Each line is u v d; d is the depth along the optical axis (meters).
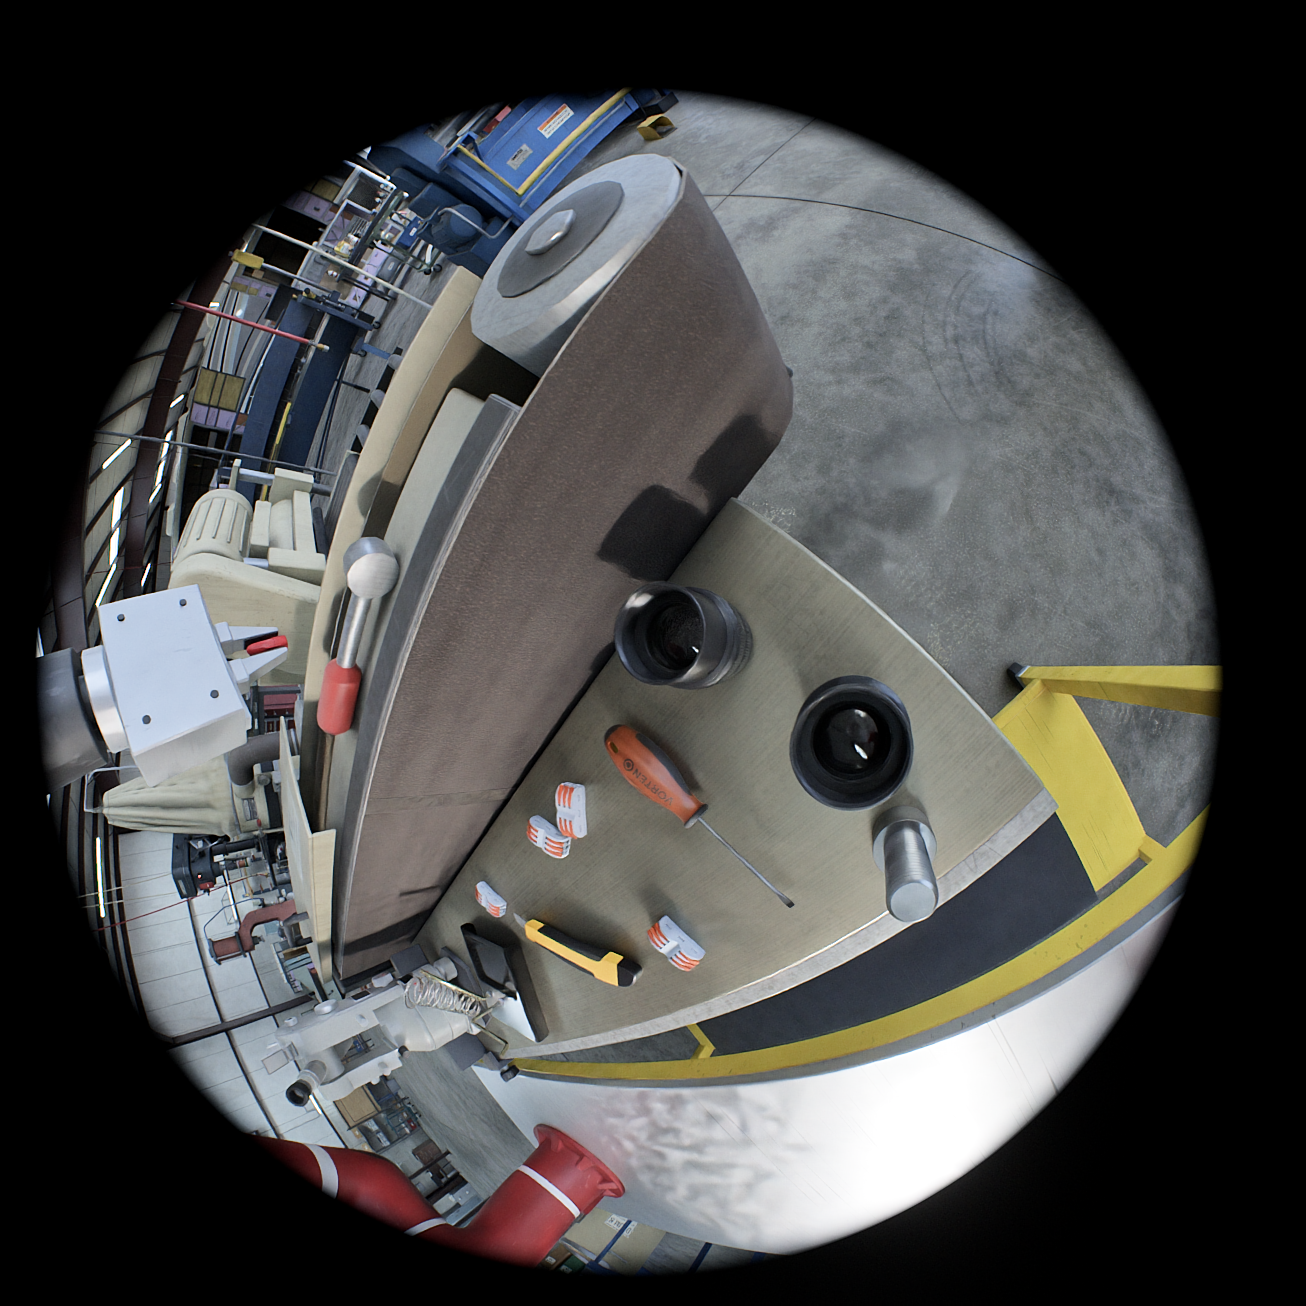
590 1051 1.442
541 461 0.122
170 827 1.066
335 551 0.192
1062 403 0.453
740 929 0.202
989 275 0.456
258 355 4.926
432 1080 3.422
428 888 0.379
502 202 1.193
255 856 9.520
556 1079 0.376
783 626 0.187
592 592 0.199
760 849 0.196
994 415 0.576
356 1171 0.194
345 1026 0.266
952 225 0.453
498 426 0.107
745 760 0.201
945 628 0.721
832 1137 0.171
